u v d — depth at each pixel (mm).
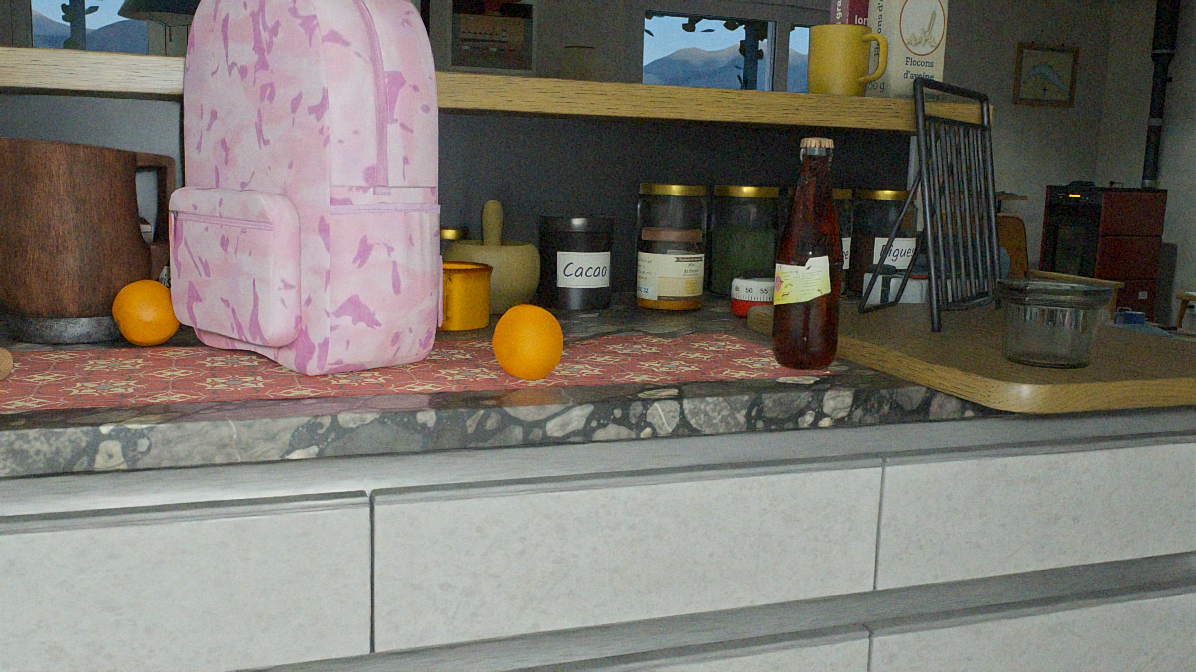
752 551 882
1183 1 6796
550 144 1413
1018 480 966
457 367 908
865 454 921
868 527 918
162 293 951
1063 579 1066
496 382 852
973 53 7004
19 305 947
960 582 1021
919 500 932
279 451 724
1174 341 1043
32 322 949
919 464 927
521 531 809
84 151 940
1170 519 1039
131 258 977
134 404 740
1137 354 958
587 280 1287
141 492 755
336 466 799
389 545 776
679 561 860
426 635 796
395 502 775
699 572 868
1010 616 992
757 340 1106
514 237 1417
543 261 1304
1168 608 1057
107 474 745
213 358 913
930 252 1046
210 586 736
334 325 820
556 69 6075
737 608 887
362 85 806
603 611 844
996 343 994
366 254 814
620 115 1278
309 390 802
